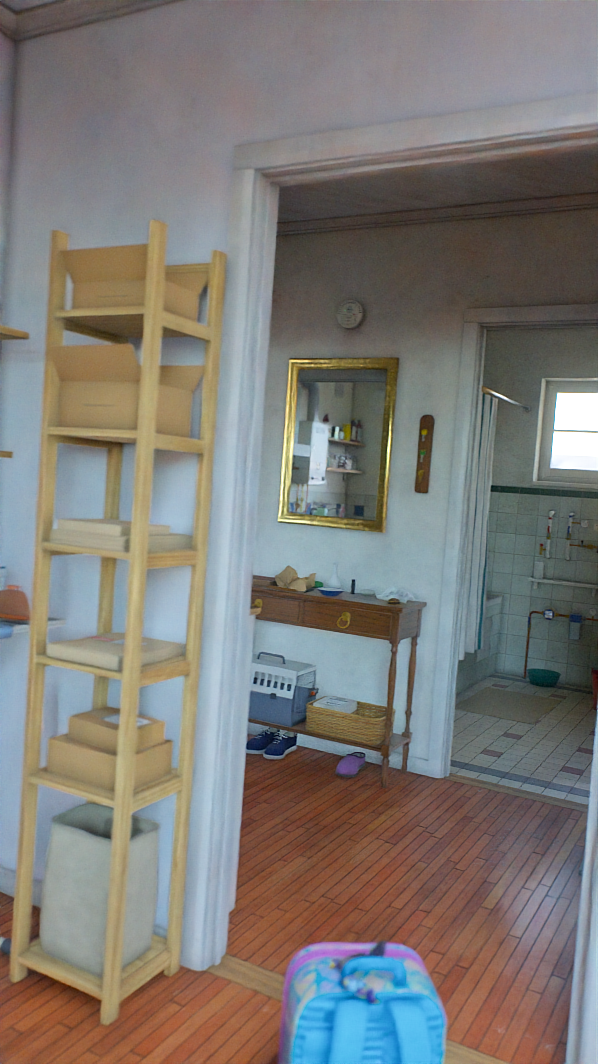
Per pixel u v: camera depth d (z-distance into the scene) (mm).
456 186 3575
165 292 1999
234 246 2169
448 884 2870
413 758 3992
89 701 2444
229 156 2190
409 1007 1499
